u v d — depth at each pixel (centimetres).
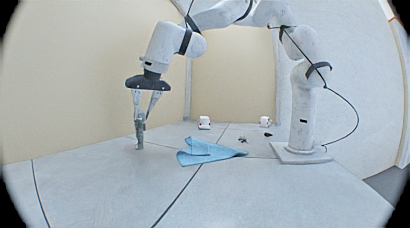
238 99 111.0
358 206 6.3
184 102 120.0
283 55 101.6
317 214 10.5
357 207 6.3
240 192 21.1
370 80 63.9
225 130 79.5
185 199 19.1
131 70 56.2
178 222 13.5
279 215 13.4
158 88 36.4
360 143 72.0
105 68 41.3
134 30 52.9
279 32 37.2
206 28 40.1
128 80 30.2
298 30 27.0
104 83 41.9
